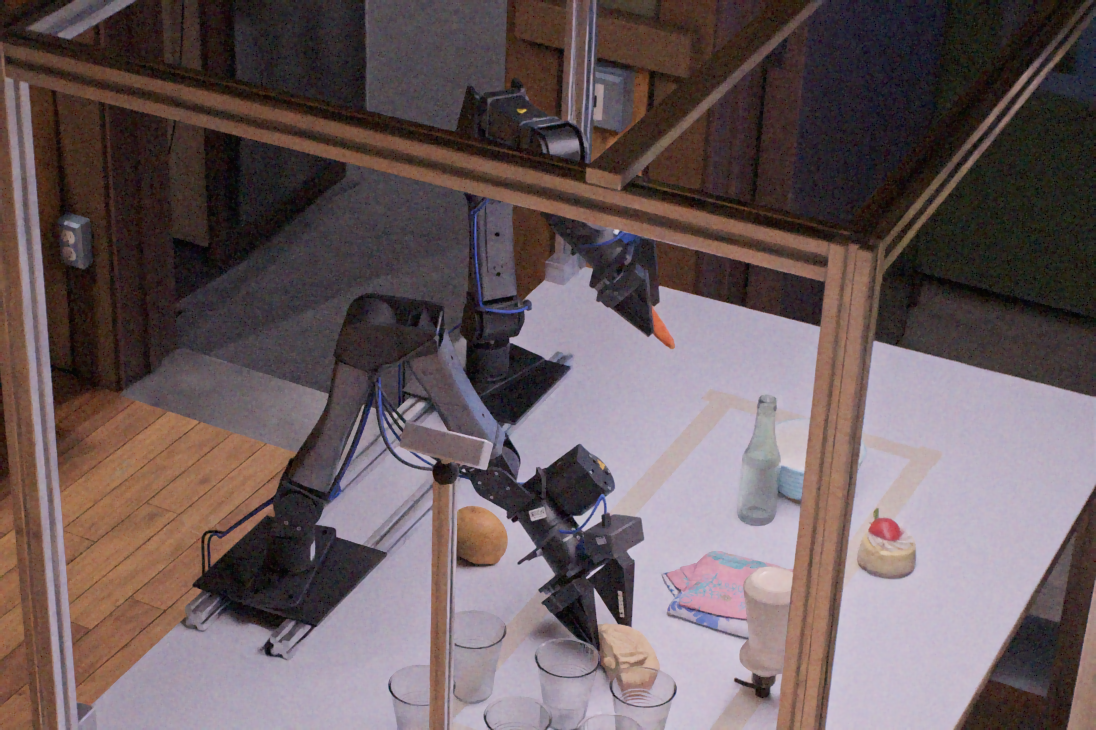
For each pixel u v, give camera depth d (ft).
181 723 10.292
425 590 11.124
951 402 12.599
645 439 12.234
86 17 8.788
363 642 10.789
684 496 11.815
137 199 17.299
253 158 19.174
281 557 10.886
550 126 11.276
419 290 19.225
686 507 11.736
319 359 18.308
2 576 15.929
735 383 12.706
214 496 16.749
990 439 12.310
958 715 10.460
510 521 11.602
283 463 17.113
